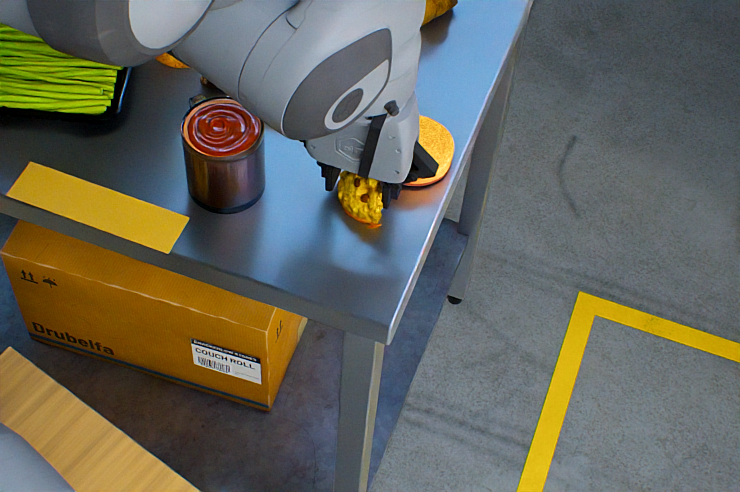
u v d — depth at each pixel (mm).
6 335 1809
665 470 1981
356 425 1306
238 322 1569
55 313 1708
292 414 1756
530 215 2286
